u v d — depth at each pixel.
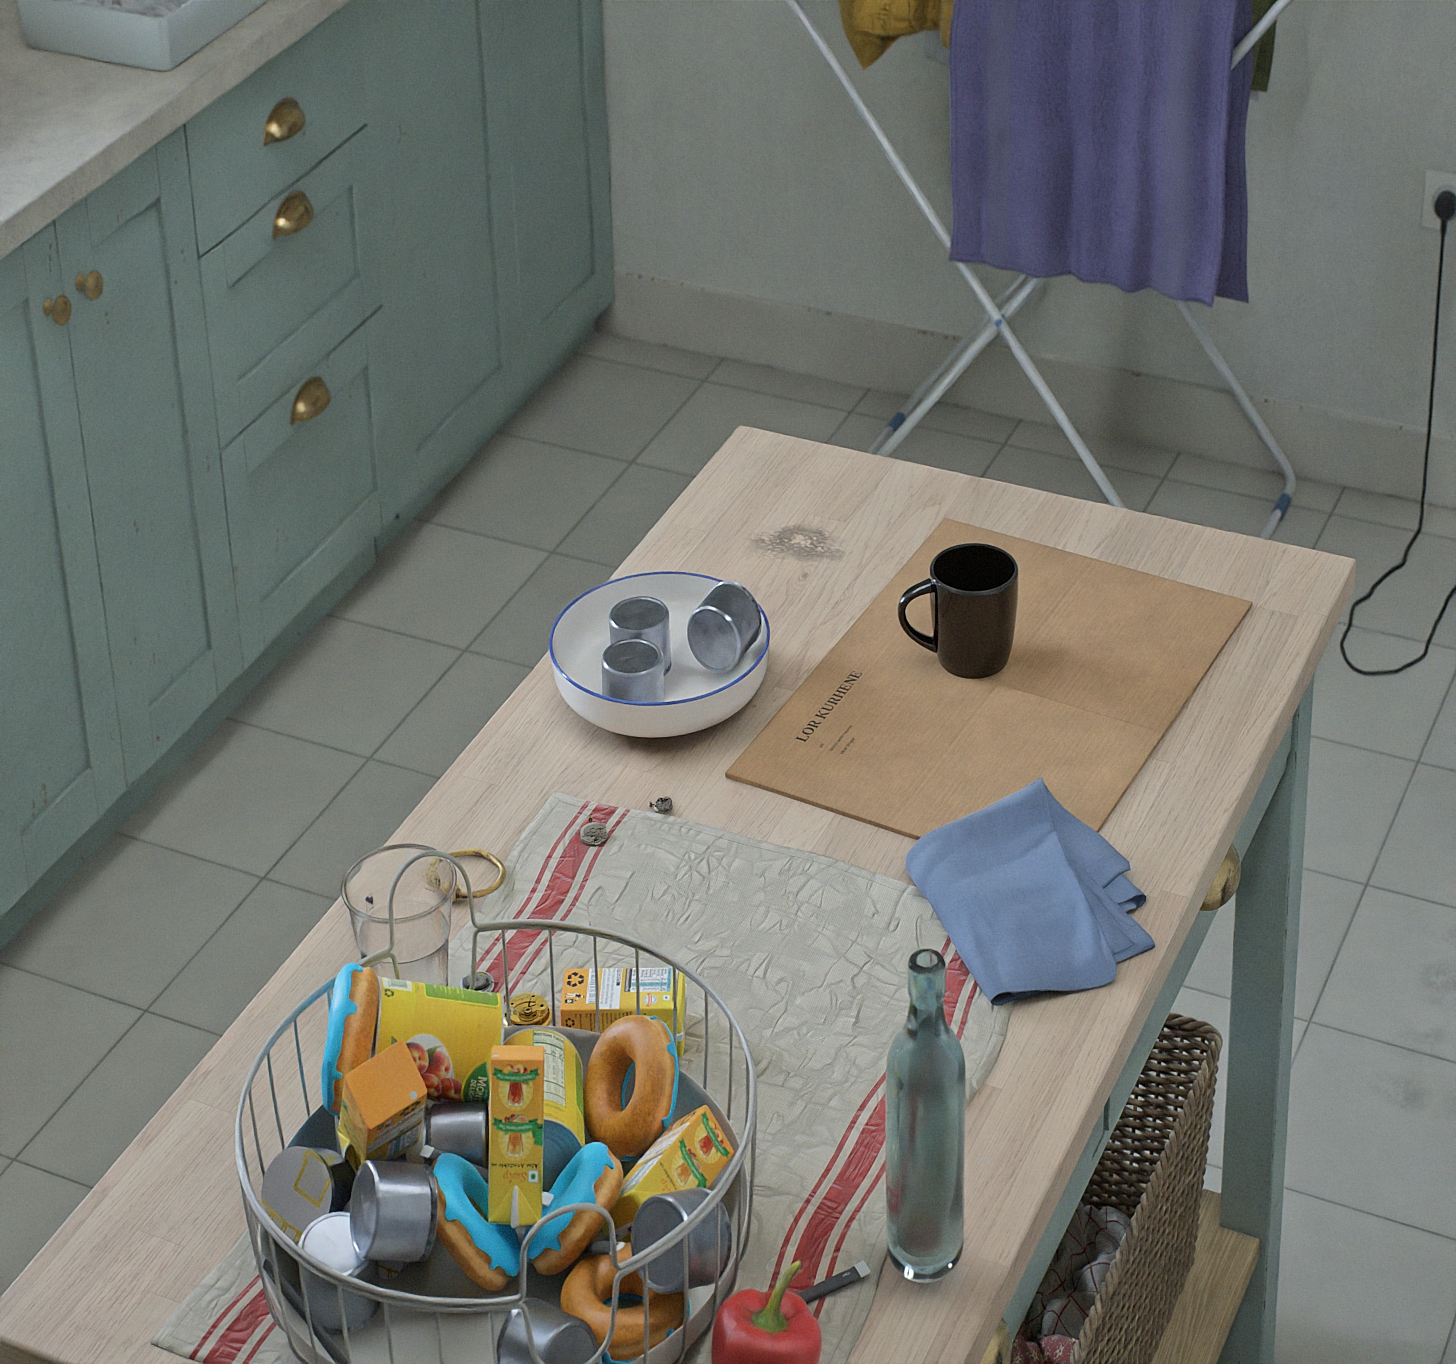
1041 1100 2.457
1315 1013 4.044
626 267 5.643
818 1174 2.396
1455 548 4.975
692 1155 2.320
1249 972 3.257
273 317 4.566
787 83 5.338
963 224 4.646
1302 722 3.127
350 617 4.935
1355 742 4.543
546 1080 2.367
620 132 5.533
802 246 5.455
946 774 2.820
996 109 4.548
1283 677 2.936
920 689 2.936
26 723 4.149
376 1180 2.219
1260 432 5.131
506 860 2.744
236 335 4.480
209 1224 2.378
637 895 2.696
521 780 2.847
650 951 2.403
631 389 5.526
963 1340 2.247
